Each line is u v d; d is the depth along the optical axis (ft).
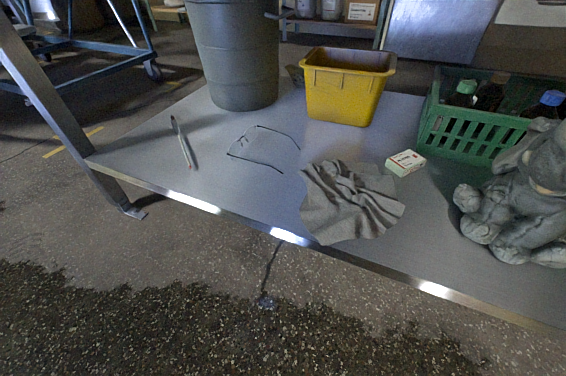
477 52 5.220
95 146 3.411
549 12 4.326
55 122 1.798
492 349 1.629
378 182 1.730
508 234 1.288
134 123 3.852
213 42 2.120
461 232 1.451
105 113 4.107
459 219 1.520
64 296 1.924
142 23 4.237
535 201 1.174
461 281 1.239
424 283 1.256
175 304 1.868
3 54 1.486
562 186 0.953
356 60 2.417
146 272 2.058
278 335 1.707
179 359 1.615
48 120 1.818
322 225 1.498
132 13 9.156
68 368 1.590
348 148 2.076
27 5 5.107
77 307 1.863
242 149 2.089
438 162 1.923
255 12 2.002
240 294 1.914
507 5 4.474
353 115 2.238
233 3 1.906
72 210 2.567
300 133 2.256
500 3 4.493
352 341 1.674
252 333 1.718
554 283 1.225
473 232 1.341
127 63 4.162
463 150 1.988
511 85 2.147
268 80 2.466
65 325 1.774
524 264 1.300
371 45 6.716
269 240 2.265
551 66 4.902
